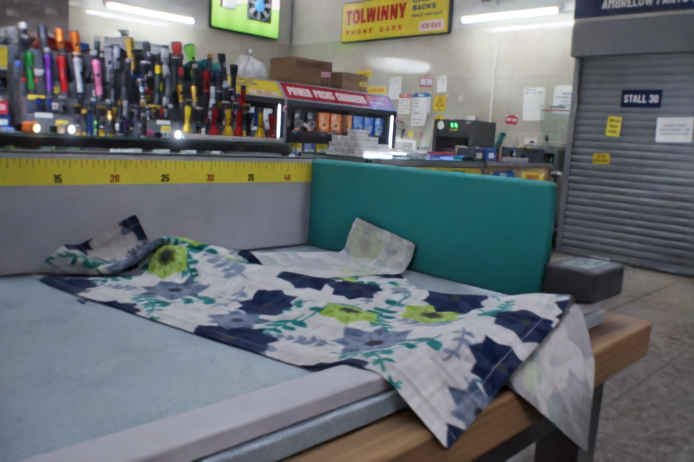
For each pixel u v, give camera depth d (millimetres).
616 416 2293
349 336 388
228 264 500
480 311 446
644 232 5426
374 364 314
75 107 2181
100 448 219
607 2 5394
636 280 4855
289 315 422
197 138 2436
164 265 508
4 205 479
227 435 242
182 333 380
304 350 358
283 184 680
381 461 269
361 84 5383
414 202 581
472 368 343
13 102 2301
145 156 559
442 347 347
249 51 4773
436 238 565
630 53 5284
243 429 247
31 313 399
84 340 356
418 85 7815
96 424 256
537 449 530
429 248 571
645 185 5403
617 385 2606
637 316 3758
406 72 7941
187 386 302
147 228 571
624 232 5557
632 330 487
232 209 636
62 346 344
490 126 6948
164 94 2651
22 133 1957
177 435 232
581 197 5839
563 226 5967
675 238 5240
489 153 3881
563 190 5932
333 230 663
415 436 290
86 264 497
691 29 4919
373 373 308
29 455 228
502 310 436
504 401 343
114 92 2439
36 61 2397
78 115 2189
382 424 300
